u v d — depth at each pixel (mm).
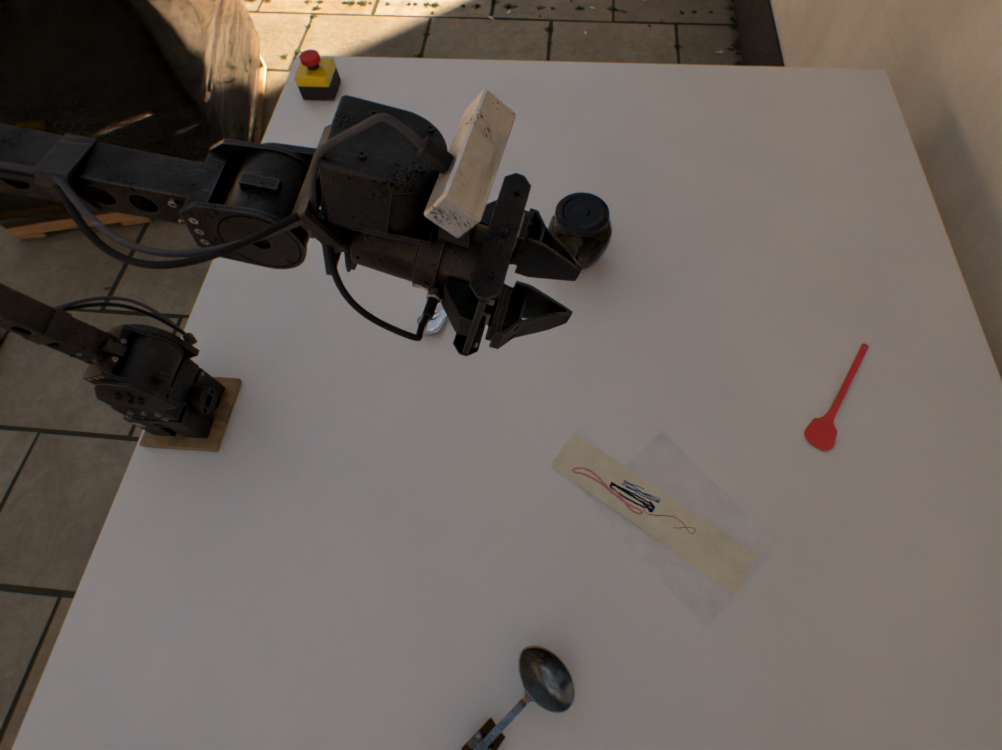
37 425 1692
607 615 672
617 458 764
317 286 914
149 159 358
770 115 1078
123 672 657
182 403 726
